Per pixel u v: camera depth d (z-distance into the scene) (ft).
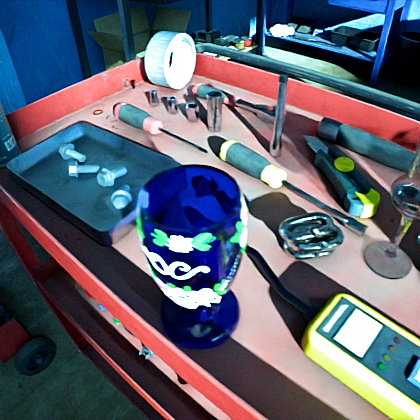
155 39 2.100
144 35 7.311
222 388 0.767
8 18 5.446
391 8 7.334
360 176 1.482
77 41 6.442
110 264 1.247
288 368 0.961
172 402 1.899
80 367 3.503
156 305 1.123
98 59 7.229
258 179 1.590
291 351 0.999
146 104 2.165
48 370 3.464
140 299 1.139
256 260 1.186
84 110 2.140
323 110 1.989
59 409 3.172
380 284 1.161
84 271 1.019
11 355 3.356
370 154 1.653
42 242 1.267
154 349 0.971
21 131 1.899
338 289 1.153
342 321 0.948
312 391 0.909
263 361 0.980
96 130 1.798
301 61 9.821
